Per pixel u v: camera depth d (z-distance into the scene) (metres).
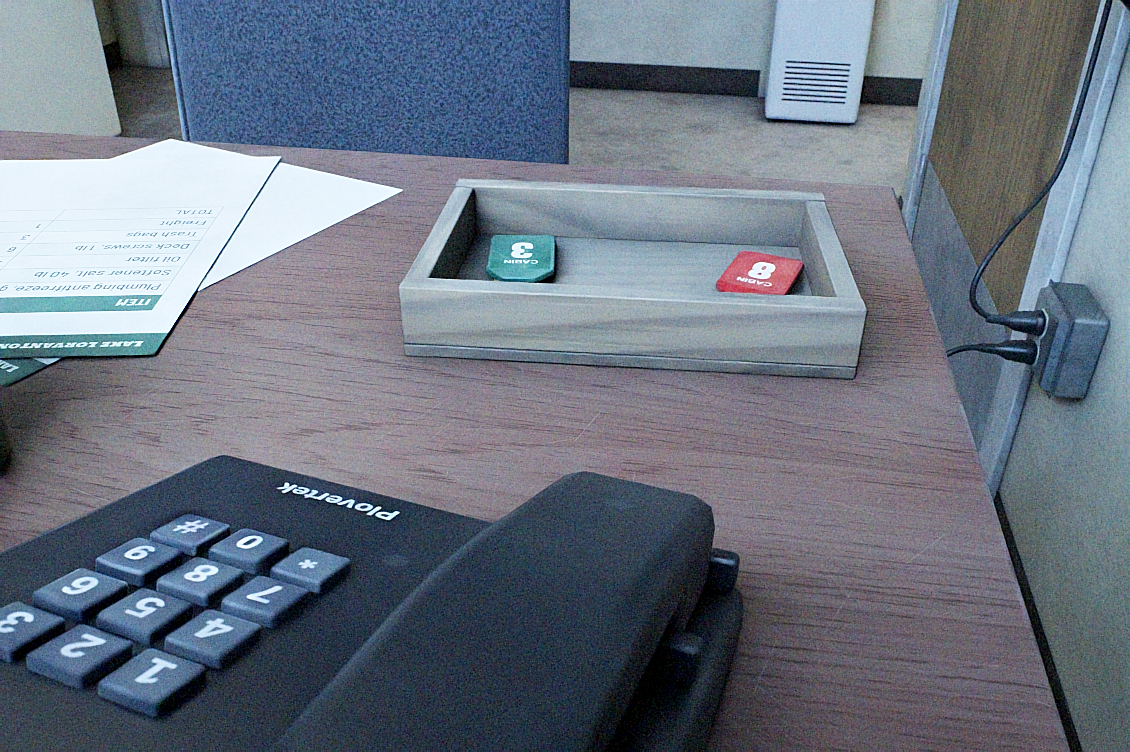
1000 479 1.382
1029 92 1.429
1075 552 1.086
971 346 1.145
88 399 0.404
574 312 0.417
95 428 0.386
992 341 1.497
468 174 0.647
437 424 0.389
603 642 0.173
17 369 0.423
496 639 0.170
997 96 1.607
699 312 0.411
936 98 2.082
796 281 0.491
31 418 0.392
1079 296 1.103
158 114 3.390
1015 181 1.459
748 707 0.268
